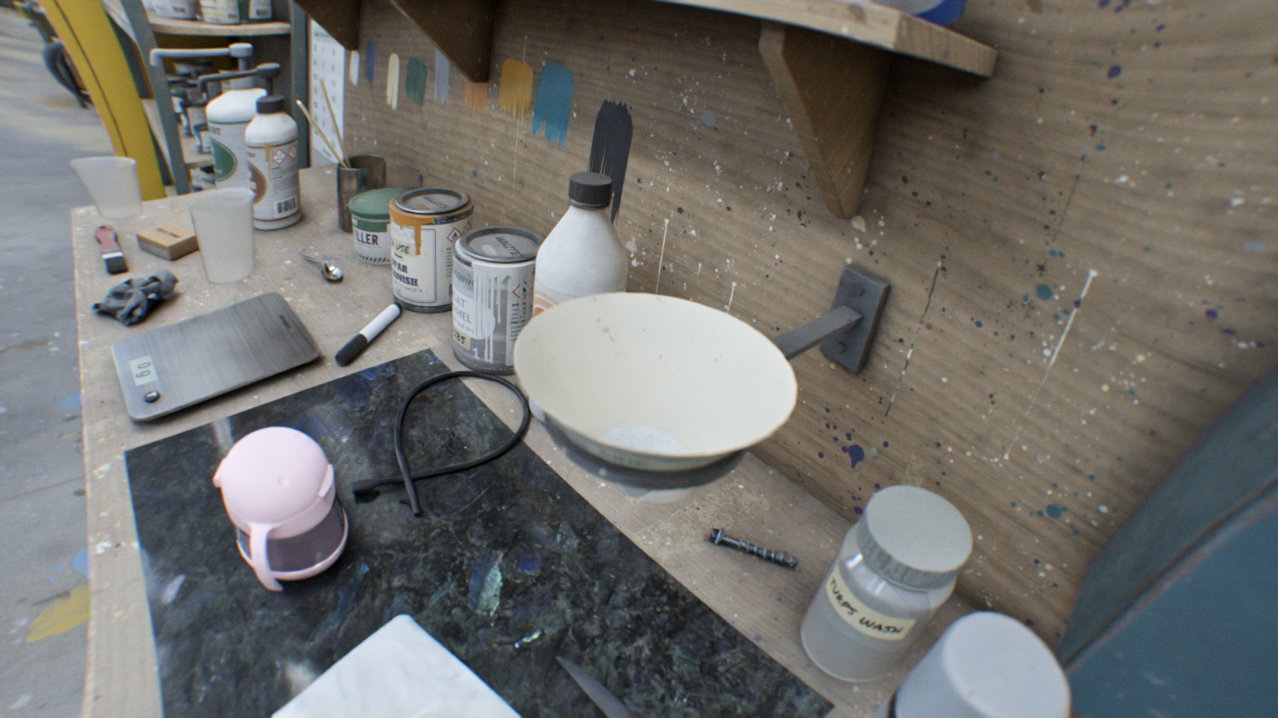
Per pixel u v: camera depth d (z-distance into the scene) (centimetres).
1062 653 32.4
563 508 55.4
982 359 44.0
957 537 38.0
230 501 38.2
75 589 122.7
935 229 44.2
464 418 63.9
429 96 94.8
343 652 38.7
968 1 36.4
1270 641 23.8
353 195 95.8
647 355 40.2
